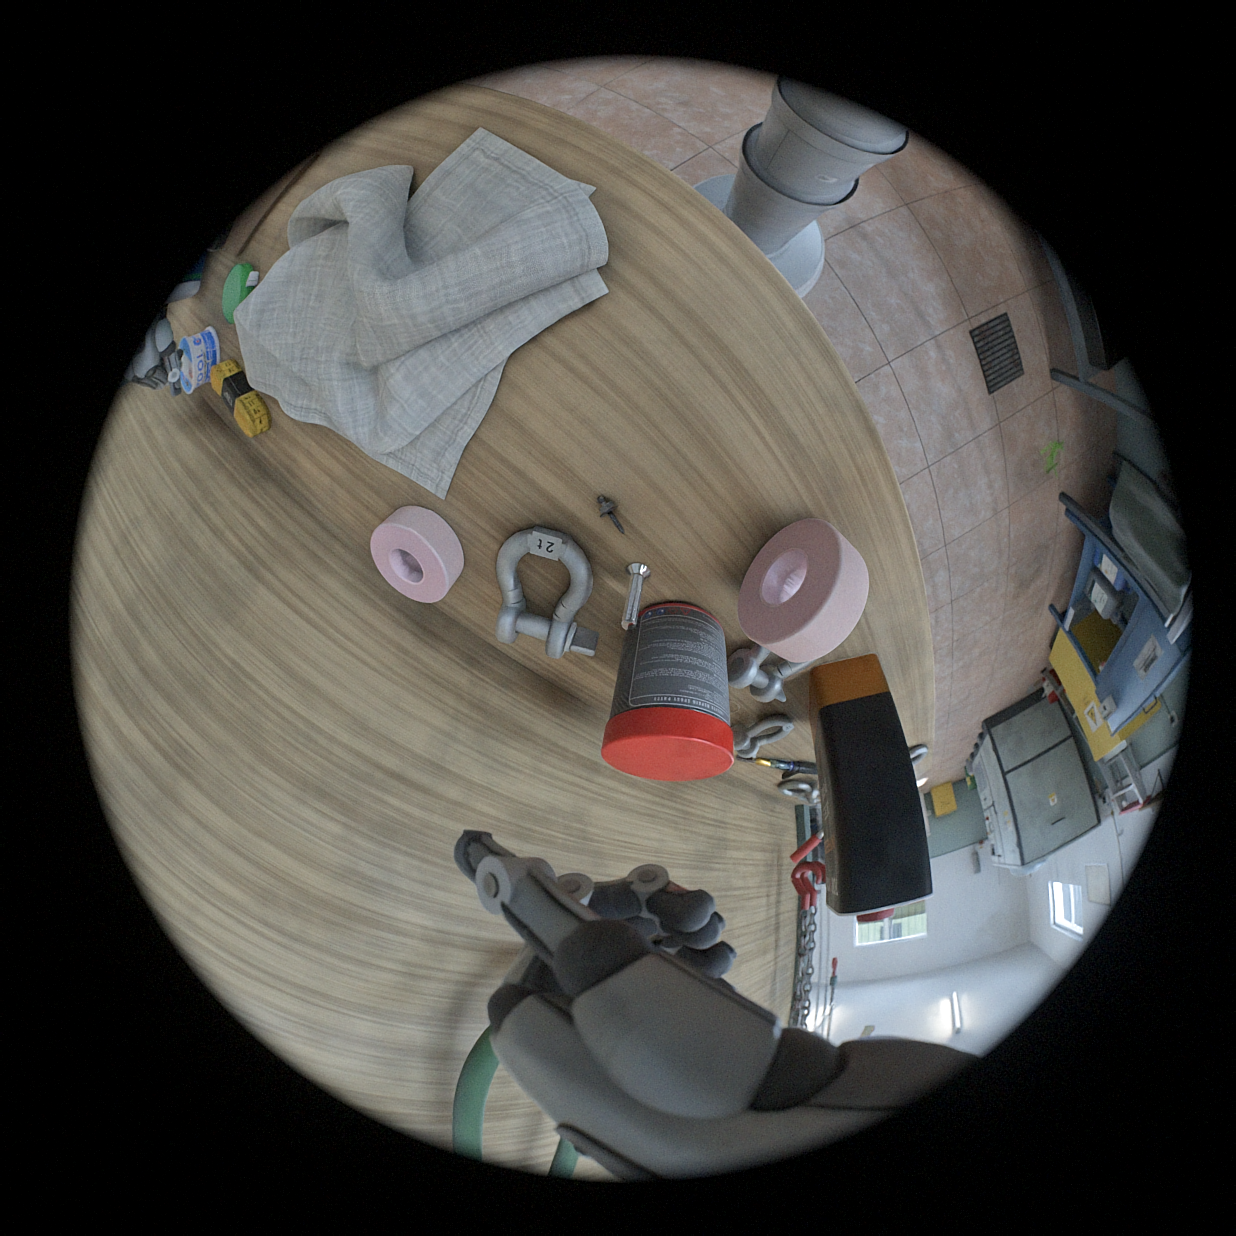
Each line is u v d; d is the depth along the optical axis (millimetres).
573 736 301
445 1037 71
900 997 1297
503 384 123
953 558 942
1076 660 721
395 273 54
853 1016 1344
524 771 248
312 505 180
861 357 577
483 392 123
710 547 179
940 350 455
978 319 309
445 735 213
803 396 111
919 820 125
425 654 229
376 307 56
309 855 99
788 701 284
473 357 103
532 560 202
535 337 106
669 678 169
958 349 420
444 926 135
